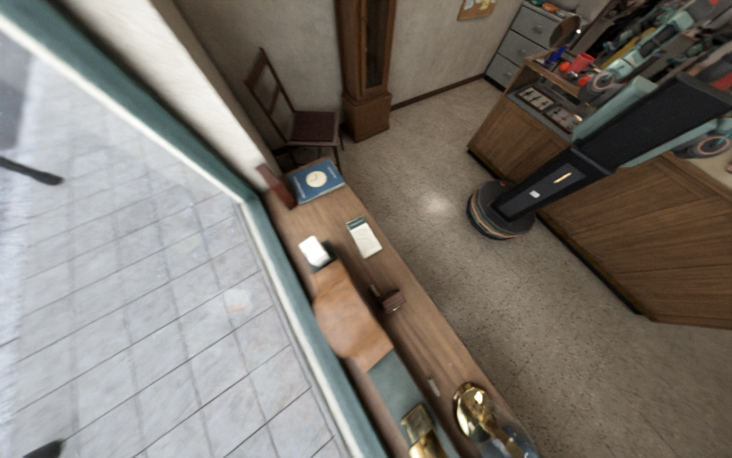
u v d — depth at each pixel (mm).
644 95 656
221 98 583
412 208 1657
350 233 904
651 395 1188
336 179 1004
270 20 1014
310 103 1554
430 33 1676
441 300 1343
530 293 1421
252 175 836
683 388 1222
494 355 1218
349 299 476
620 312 1417
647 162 985
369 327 470
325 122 1391
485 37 2134
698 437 1108
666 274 1136
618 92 727
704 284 1022
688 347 1345
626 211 1159
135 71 409
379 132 2013
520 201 1184
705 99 522
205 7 848
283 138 1245
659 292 1209
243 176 811
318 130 1348
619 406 1147
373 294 794
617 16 1857
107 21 341
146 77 426
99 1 322
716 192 838
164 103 480
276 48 1129
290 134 1329
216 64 1026
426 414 554
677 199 961
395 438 601
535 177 1027
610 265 1381
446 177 1850
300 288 726
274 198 948
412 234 1548
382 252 878
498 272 1473
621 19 2281
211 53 980
